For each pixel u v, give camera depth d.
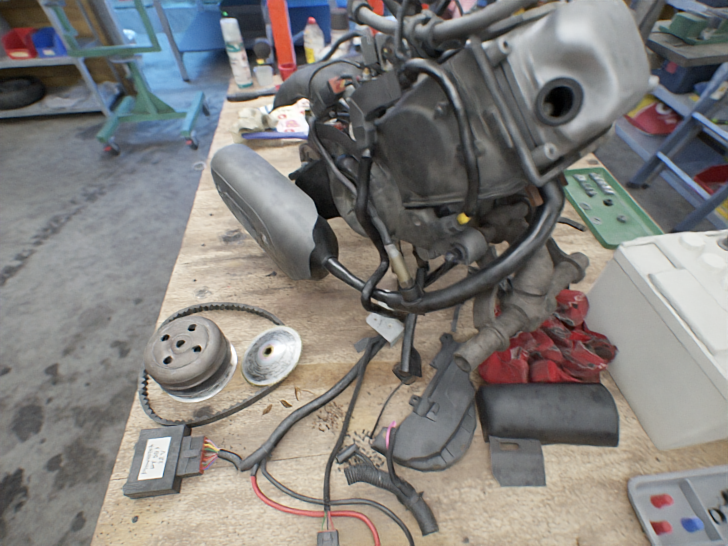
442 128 0.357
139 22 4.161
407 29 0.339
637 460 0.500
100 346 1.604
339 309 0.672
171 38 3.108
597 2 0.279
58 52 2.565
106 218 2.157
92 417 1.405
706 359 0.415
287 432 0.534
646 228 0.782
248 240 0.794
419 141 0.378
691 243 0.498
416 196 0.433
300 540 0.452
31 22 2.761
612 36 0.278
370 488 0.486
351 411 0.545
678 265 0.489
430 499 0.476
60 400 1.452
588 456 0.505
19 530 1.177
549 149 0.322
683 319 0.441
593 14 0.274
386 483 0.470
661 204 2.124
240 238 0.798
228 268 0.743
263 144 1.044
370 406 0.556
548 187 0.375
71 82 3.088
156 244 2.007
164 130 2.806
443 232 0.401
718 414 0.411
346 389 0.574
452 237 0.439
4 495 1.242
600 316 0.581
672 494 0.472
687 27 0.912
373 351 0.598
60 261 1.940
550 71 0.297
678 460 0.499
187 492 0.488
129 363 1.549
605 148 2.510
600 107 0.291
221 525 0.463
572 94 0.300
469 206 0.353
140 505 0.479
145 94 2.503
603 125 0.299
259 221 0.571
